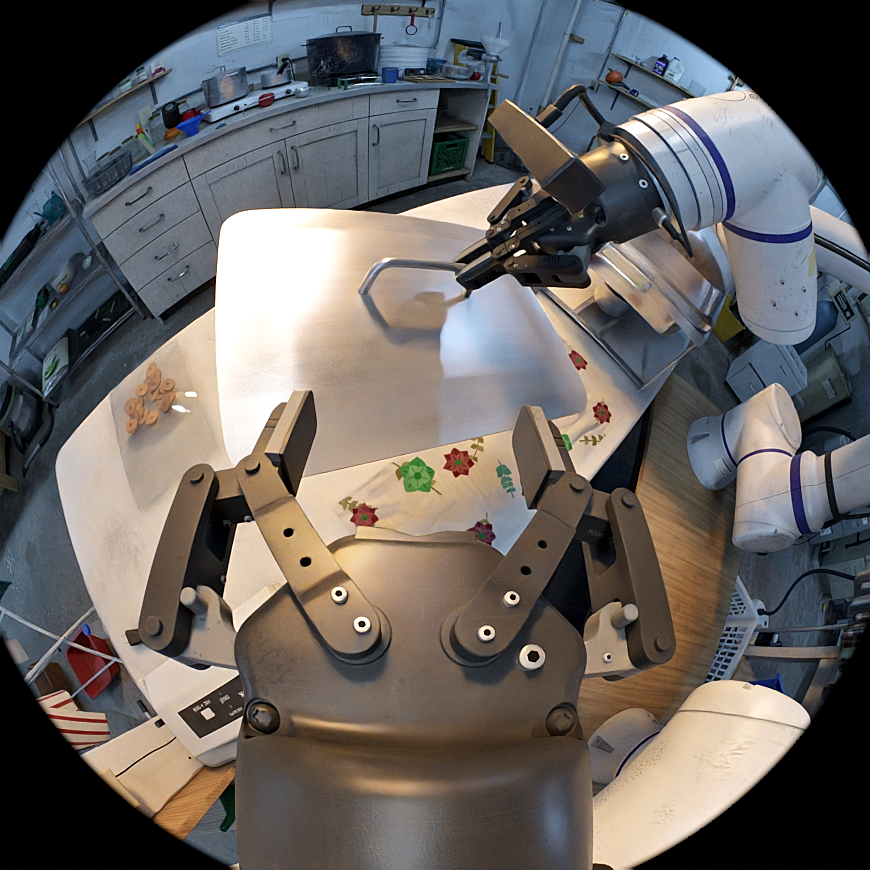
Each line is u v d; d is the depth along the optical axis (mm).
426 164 1686
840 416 1022
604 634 70
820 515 273
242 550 434
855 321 789
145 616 51
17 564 727
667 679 483
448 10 813
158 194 790
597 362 626
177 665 297
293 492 111
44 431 1059
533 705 53
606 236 180
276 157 1068
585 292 698
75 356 1250
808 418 1386
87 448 434
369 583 72
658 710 454
